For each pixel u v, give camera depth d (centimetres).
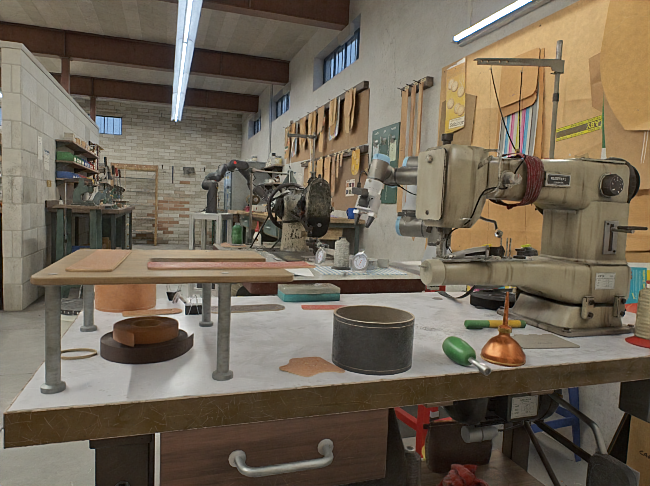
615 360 72.6
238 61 637.3
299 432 57.0
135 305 90.6
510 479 119.0
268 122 788.8
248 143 979.1
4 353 284.7
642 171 161.7
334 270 158.9
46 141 460.8
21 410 47.4
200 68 622.6
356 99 421.0
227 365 58.0
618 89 171.6
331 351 70.8
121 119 999.6
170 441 52.2
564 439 102.6
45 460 171.5
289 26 527.0
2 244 382.9
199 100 844.2
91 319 76.3
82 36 576.0
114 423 50.0
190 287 441.5
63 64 569.1
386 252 360.7
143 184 1013.2
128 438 54.0
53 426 48.2
